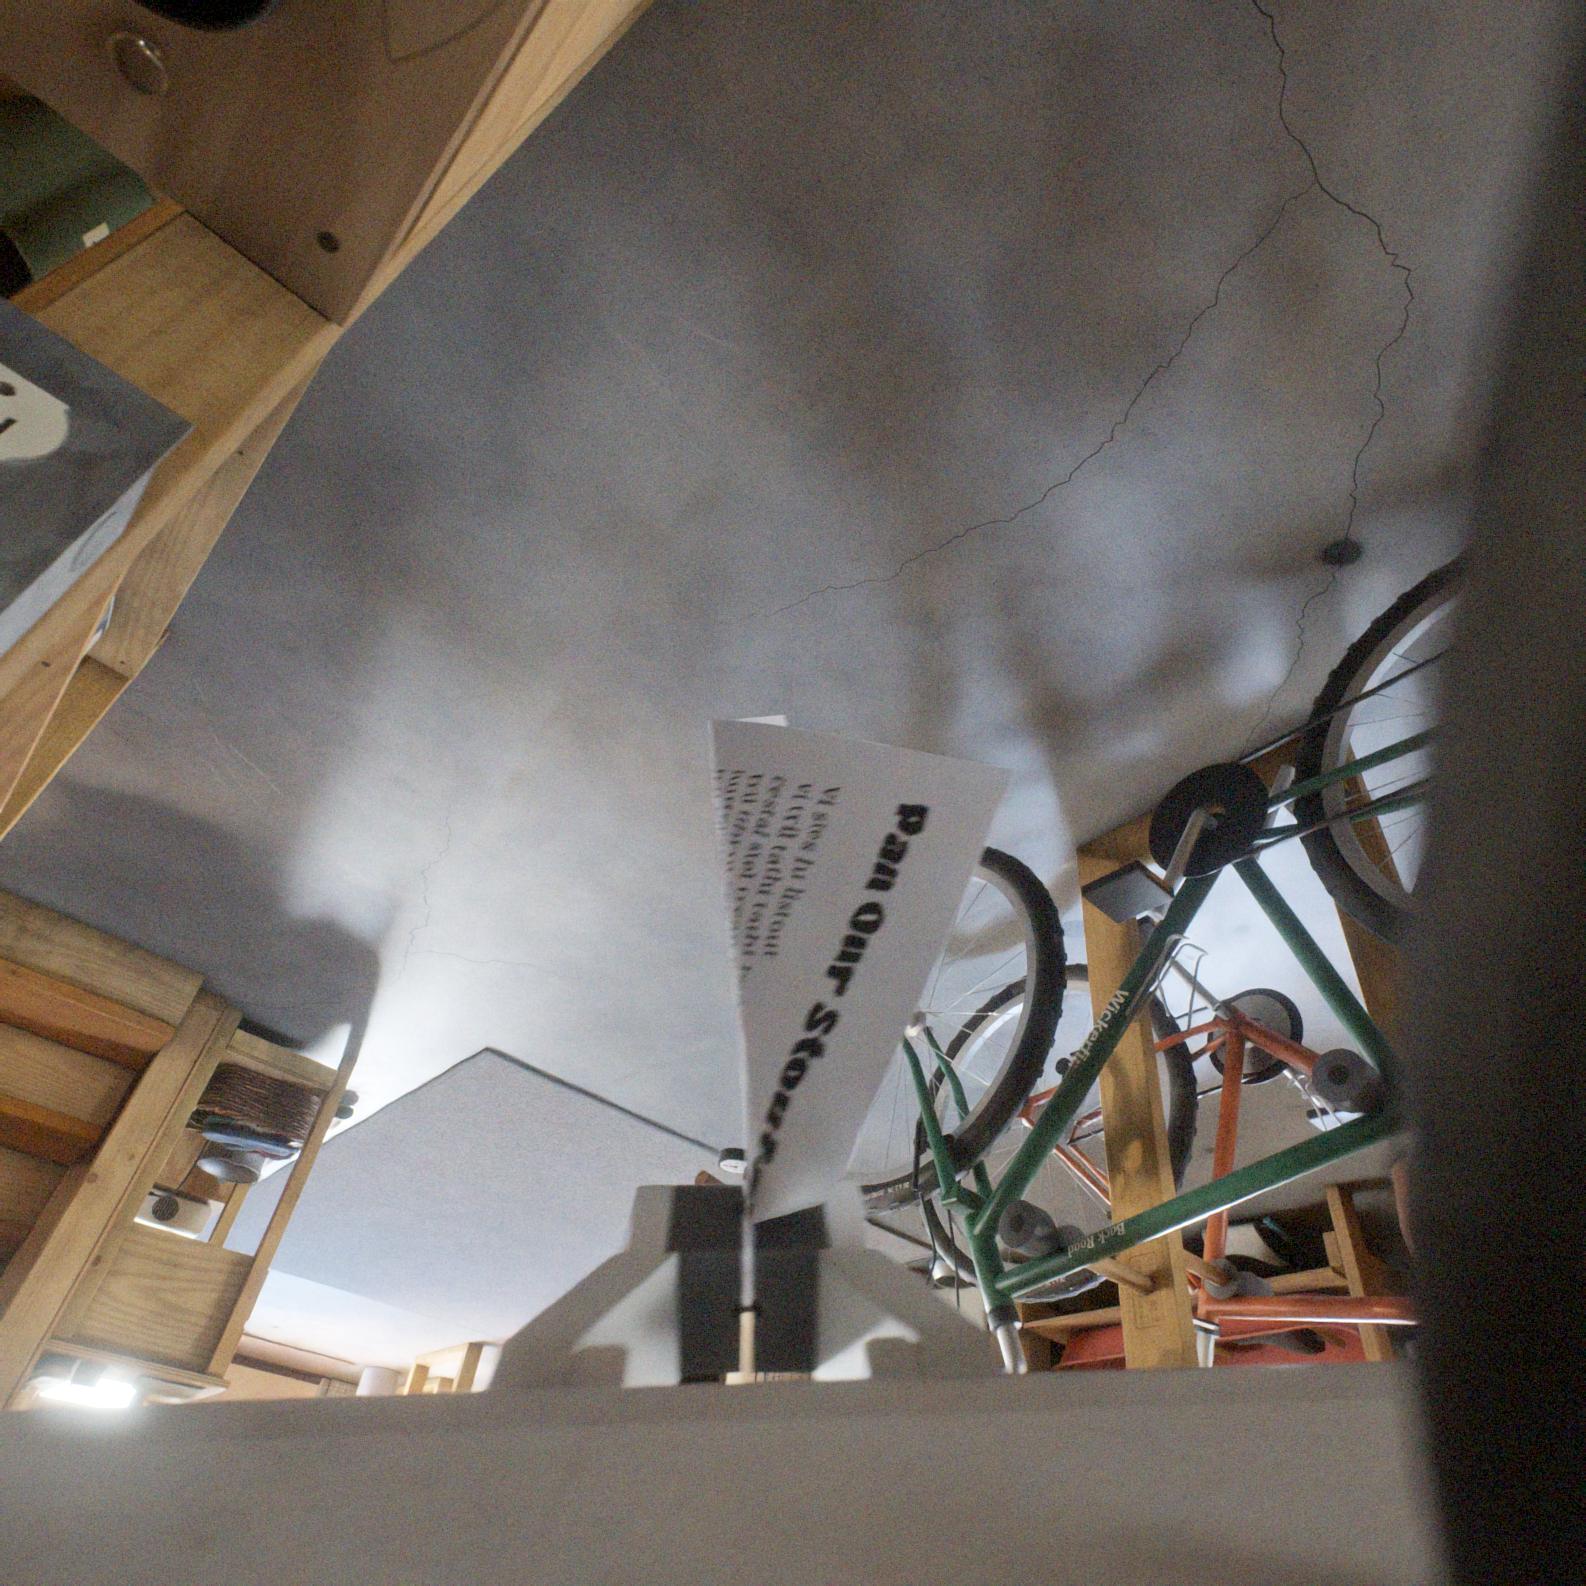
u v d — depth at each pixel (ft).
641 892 7.324
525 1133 10.604
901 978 0.458
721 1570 0.246
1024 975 7.667
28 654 1.017
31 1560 0.247
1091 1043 4.668
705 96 3.683
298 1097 9.402
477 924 7.823
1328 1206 10.239
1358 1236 9.608
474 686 5.972
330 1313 16.819
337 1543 0.252
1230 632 5.213
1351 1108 3.549
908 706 5.787
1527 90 3.463
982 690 5.651
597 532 5.113
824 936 0.489
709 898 7.303
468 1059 9.472
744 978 0.512
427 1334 17.265
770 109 3.695
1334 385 4.243
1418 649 5.182
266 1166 11.474
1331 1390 0.305
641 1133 10.334
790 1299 0.418
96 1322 7.603
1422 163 3.639
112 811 7.183
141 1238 8.009
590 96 3.715
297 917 7.985
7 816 4.870
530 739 6.261
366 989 8.724
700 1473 0.272
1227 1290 5.089
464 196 1.926
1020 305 4.124
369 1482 0.268
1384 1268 9.988
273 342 1.351
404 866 7.353
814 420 4.572
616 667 5.766
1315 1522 0.262
